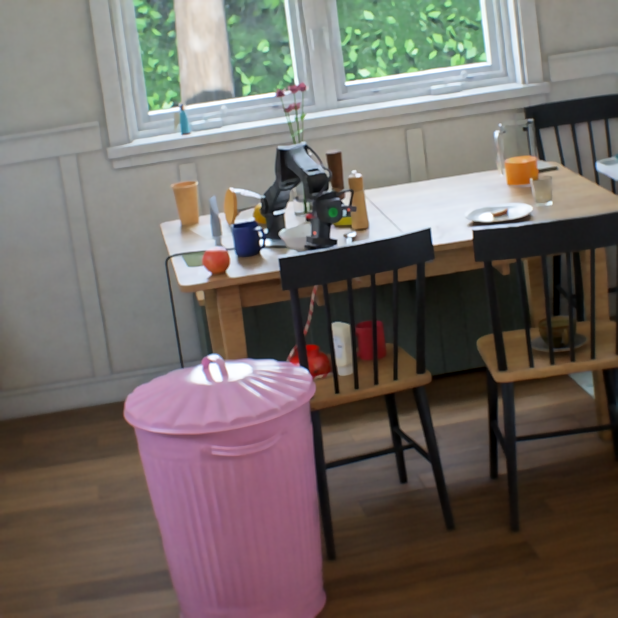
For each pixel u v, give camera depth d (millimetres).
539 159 6065
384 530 4597
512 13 6051
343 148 6015
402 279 4834
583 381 5627
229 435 3861
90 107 5814
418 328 4446
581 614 3928
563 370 4411
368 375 4538
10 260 5865
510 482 4461
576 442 5076
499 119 6104
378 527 4622
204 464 3882
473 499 4737
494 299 4347
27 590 4443
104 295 5955
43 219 5859
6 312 5898
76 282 5926
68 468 5386
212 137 5872
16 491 5221
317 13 5971
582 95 6146
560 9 6066
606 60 6126
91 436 5681
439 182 5576
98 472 5319
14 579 4526
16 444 5680
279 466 3938
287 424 3938
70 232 5886
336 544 4540
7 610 4323
